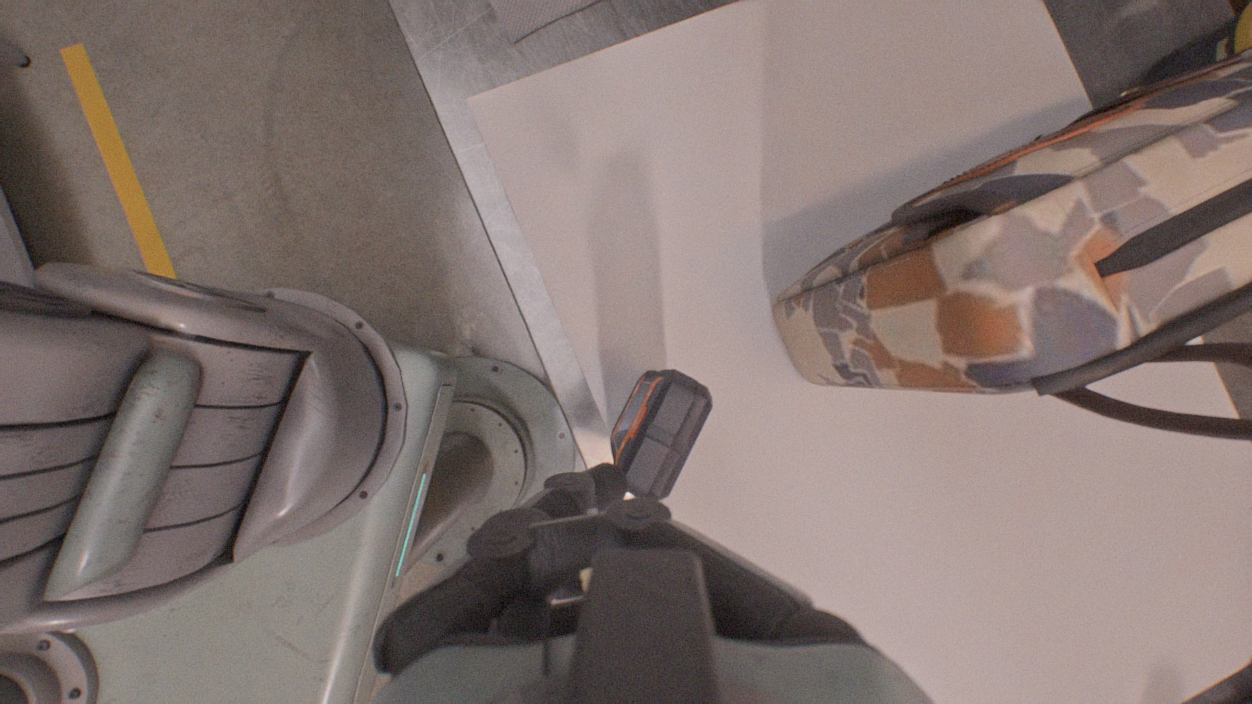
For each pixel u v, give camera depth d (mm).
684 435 200
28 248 1106
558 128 354
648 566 54
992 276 167
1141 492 373
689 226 357
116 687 295
